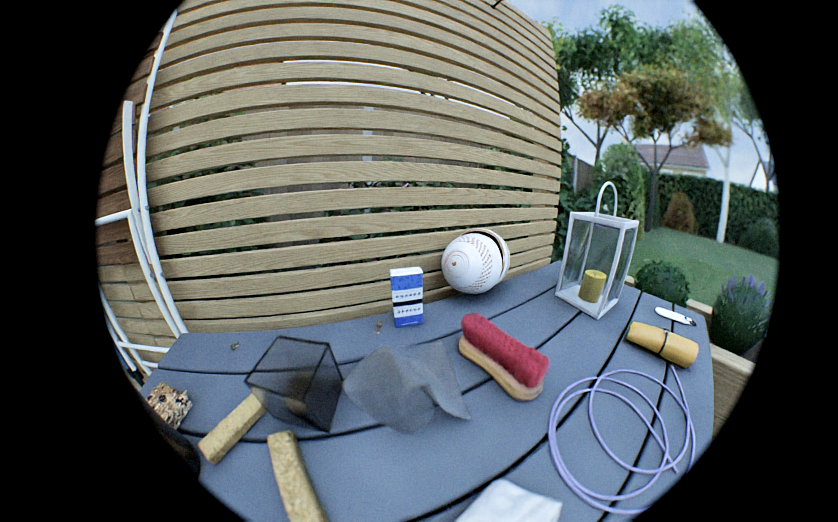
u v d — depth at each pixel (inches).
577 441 4.10
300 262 13.78
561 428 4.97
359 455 4.25
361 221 15.65
